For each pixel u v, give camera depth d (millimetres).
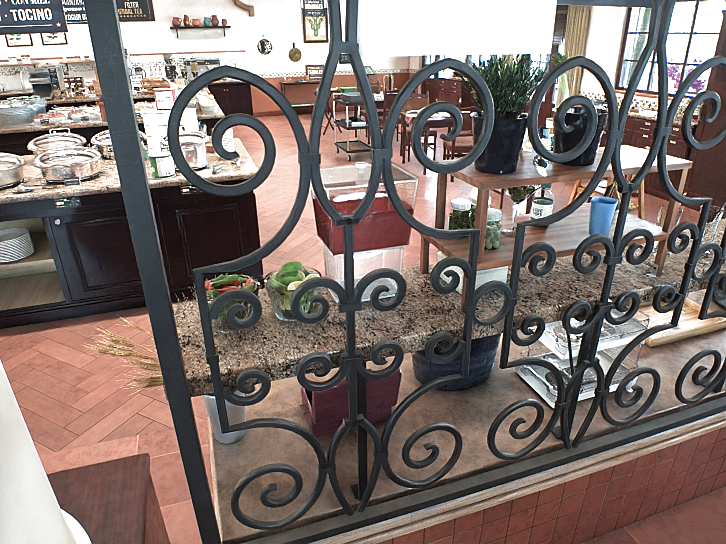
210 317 955
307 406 1589
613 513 1875
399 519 1444
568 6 7313
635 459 1767
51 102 8152
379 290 1054
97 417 2559
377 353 1119
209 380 1047
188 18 10896
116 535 1395
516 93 1139
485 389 1787
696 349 1988
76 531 1335
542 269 1182
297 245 4667
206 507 1125
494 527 1648
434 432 1596
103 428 2486
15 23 3217
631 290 1323
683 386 1779
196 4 11015
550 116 8611
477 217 1166
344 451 1527
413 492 1410
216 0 11109
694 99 1131
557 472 1603
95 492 1532
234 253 3710
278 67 12103
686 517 1972
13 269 3815
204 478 1090
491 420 1642
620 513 1893
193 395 1049
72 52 10617
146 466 1632
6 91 10038
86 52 10702
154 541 1583
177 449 2357
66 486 1552
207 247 3626
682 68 6016
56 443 2389
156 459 2300
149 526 1547
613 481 1779
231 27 11426
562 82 1274
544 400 1727
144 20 10793
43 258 3319
